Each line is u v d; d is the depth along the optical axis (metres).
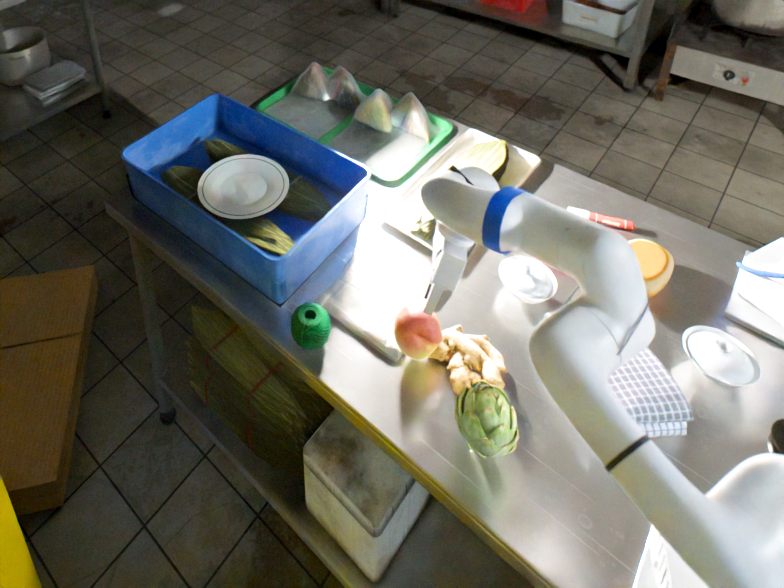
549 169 1.553
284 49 3.731
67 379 1.894
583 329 0.805
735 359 1.073
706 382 1.099
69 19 4.225
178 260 1.355
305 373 1.139
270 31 3.939
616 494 0.960
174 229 1.431
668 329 1.181
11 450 1.738
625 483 0.727
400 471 1.374
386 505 1.323
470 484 0.973
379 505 1.323
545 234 0.874
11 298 2.156
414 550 1.427
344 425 1.456
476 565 1.403
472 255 1.333
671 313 1.209
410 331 1.100
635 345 0.816
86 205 2.661
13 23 4.211
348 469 1.380
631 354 0.816
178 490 1.725
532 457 1.002
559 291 1.253
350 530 1.370
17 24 4.195
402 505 1.368
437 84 3.331
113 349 2.082
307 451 1.413
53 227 2.564
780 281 1.164
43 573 1.597
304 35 3.872
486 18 3.959
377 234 1.390
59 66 3.101
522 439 1.024
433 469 0.991
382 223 1.418
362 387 1.100
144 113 3.221
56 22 4.194
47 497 1.688
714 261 1.309
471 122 3.033
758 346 1.153
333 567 1.409
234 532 1.640
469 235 0.935
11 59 3.031
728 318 1.200
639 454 0.714
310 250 1.261
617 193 1.477
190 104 3.271
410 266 1.306
